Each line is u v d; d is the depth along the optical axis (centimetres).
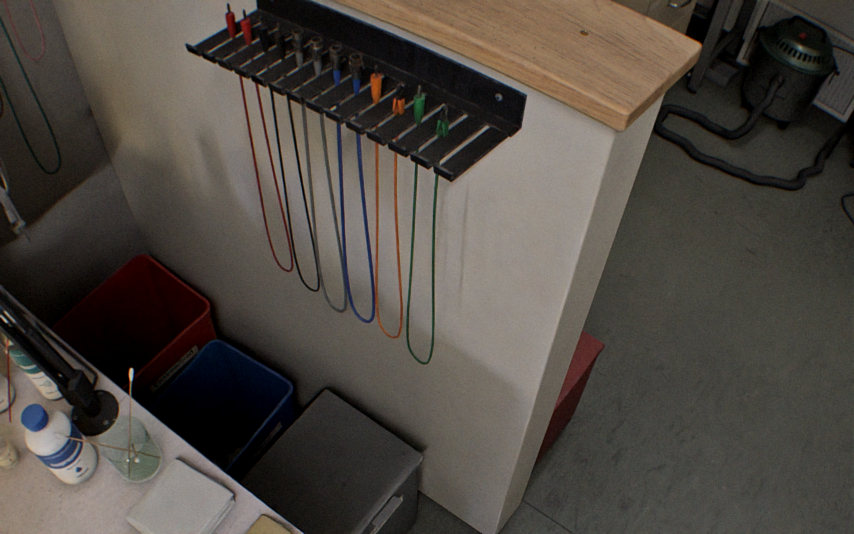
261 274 134.4
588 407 191.4
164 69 97.2
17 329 68.1
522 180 76.6
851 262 227.6
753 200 233.5
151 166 125.8
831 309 217.2
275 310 143.7
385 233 99.8
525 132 70.8
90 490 85.3
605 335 201.6
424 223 92.9
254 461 150.5
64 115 116.9
